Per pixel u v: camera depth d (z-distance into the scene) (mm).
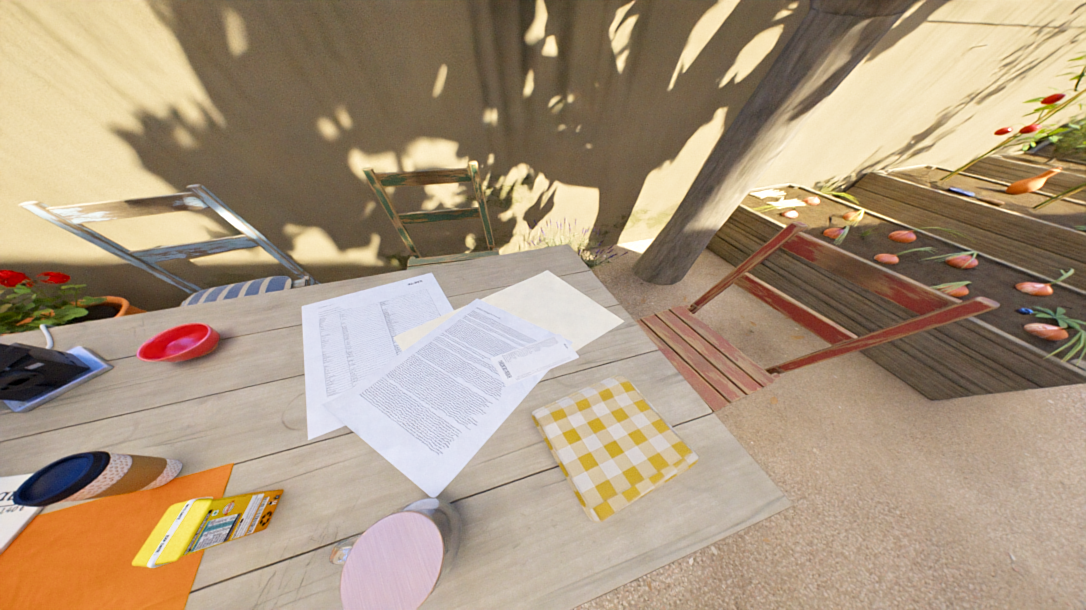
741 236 1669
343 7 686
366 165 1026
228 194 982
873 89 1385
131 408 439
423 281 667
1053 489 926
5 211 849
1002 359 946
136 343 529
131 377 478
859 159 1886
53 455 390
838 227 1470
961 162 2347
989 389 994
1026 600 743
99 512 344
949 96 1587
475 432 418
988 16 1208
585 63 937
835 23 670
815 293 1405
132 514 343
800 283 1454
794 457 988
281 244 1215
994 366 966
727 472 383
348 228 1239
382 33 743
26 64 630
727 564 788
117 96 710
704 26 940
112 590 297
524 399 457
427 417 433
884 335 575
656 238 1506
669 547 327
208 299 914
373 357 511
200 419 428
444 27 766
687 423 431
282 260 1010
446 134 1010
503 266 714
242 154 891
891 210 2003
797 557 800
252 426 421
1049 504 896
